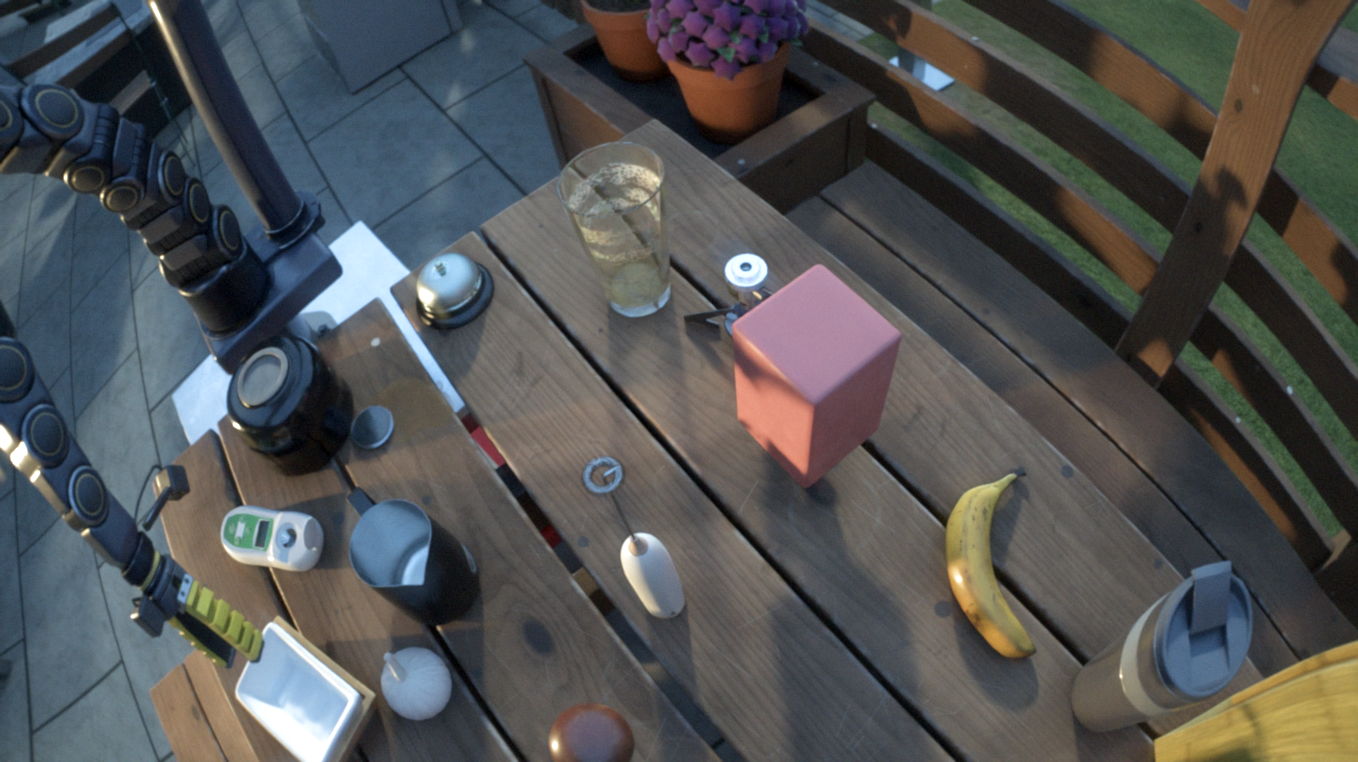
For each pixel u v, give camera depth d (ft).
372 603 1.949
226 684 1.816
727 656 1.813
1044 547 1.864
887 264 3.670
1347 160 5.952
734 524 2.082
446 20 7.611
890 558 1.902
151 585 1.341
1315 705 0.839
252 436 1.979
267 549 1.977
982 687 1.699
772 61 3.638
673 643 1.842
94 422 5.523
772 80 3.790
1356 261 2.034
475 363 2.332
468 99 7.047
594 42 4.659
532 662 1.841
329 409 2.122
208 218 2.048
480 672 1.834
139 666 4.207
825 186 4.464
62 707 3.977
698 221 2.545
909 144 4.541
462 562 1.848
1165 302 2.957
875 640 1.797
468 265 2.393
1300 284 5.076
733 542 1.967
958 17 7.157
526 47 7.424
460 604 1.857
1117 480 2.974
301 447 2.069
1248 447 3.297
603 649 1.847
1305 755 0.851
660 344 2.304
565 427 2.186
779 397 1.591
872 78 4.339
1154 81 2.662
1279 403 2.924
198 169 7.313
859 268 3.671
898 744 1.653
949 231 3.749
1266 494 3.279
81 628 4.361
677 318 2.347
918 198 3.881
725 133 4.057
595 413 2.201
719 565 1.938
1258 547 2.679
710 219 2.545
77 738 3.842
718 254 2.462
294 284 2.389
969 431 2.061
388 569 1.914
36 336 6.423
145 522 1.435
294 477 2.178
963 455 2.026
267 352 2.074
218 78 1.870
